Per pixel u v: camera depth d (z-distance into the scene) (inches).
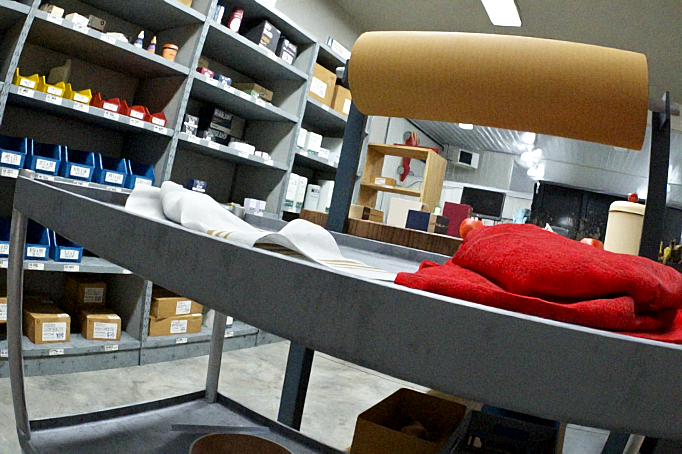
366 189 180.26
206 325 99.61
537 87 24.67
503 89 25.83
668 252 233.26
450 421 54.96
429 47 28.02
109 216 12.12
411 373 7.52
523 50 25.12
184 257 10.32
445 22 142.37
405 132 654.51
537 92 24.77
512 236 14.04
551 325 6.51
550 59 24.15
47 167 57.32
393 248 26.59
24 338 58.82
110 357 71.76
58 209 14.04
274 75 109.50
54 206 14.25
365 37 30.85
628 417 5.64
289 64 102.02
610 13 101.31
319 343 8.41
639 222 37.30
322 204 130.63
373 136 182.78
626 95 21.85
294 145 109.43
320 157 120.24
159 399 27.91
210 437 21.89
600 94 22.72
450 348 7.25
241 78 112.97
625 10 96.13
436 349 7.36
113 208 12.04
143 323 77.76
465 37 27.48
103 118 65.04
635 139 23.06
